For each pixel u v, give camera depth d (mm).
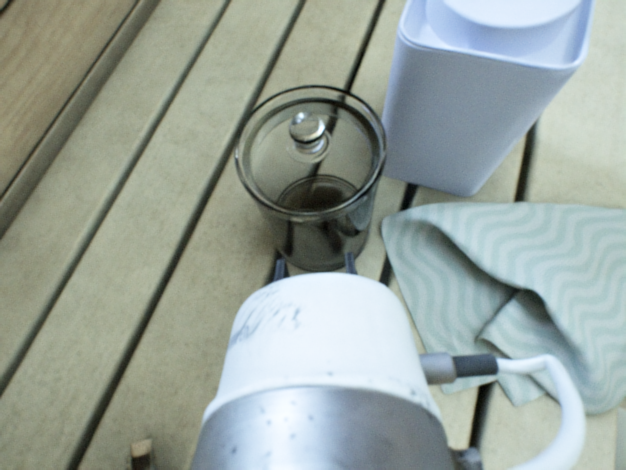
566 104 335
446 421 253
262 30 408
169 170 352
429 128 246
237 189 337
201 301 302
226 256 314
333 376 84
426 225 282
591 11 185
